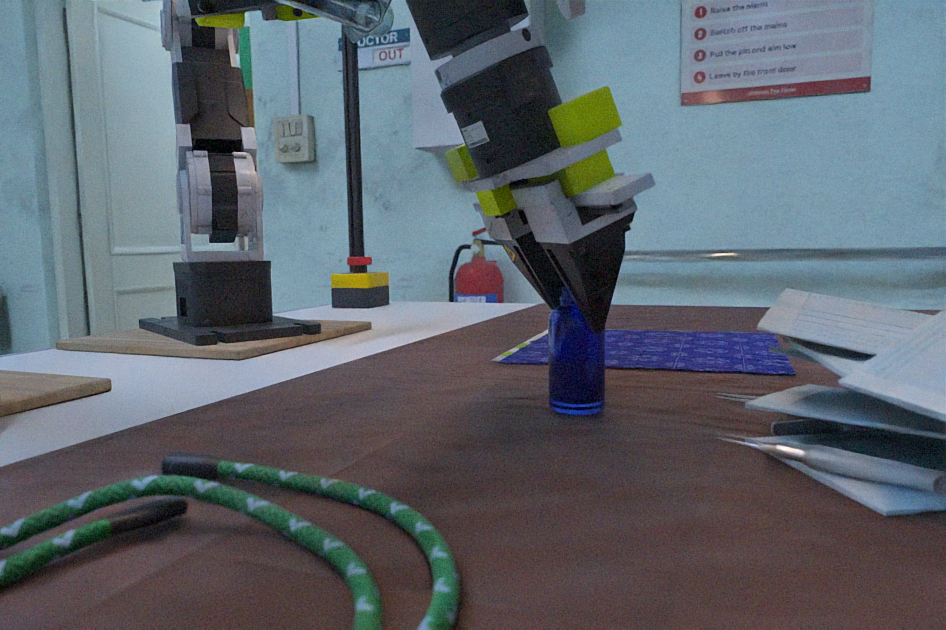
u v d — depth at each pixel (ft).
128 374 1.887
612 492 0.937
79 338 2.400
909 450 1.050
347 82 3.965
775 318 1.077
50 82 9.414
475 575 0.712
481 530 0.822
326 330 2.496
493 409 1.408
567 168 1.083
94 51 9.910
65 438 1.265
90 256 9.925
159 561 0.757
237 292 2.432
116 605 0.666
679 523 0.832
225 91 2.551
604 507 0.886
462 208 7.191
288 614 0.644
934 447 1.058
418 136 6.756
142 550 0.785
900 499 0.874
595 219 1.133
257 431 1.275
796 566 0.719
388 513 0.846
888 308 1.212
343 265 7.785
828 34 5.809
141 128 10.698
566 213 1.117
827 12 5.796
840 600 0.651
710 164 6.268
